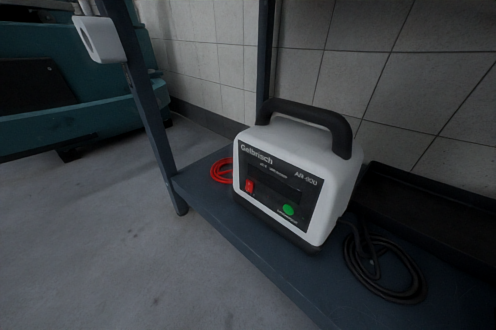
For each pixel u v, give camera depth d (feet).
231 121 3.949
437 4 1.546
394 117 2.006
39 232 2.418
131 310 1.733
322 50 2.193
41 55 2.931
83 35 1.289
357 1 1.825
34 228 2.468
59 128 2.401
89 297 1.830
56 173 3.365
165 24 4.034
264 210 1.517
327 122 1.027
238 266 2.018
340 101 2.294
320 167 0.990
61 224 2.501
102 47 1.243
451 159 1.868
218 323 1.640
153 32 4.496
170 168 2.088
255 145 1.239
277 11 2.345
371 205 1.746
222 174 2.074
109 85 3.607
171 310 1.721
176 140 4.267
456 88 1.656
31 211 2.692
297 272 1.298
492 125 1.626
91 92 3.468
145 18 4.466
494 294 1.216
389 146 2.153
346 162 1.061
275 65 2.678
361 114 2.201
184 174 2.177
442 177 1.973
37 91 2.961
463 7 1.480
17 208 2.744
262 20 2.249
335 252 1.407
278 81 2.758
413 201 1.780
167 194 2.902
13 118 2.162
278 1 2.290
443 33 1.581
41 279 1.981
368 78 2.009
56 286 1.922
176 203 2.379
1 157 3.002
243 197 1.658
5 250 2.250
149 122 1.709
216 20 3.051
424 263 1.348
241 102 3.489
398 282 1.250
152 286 1.880
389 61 1.846
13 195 2.952
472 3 1.451
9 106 2.849
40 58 2.866
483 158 1.738
